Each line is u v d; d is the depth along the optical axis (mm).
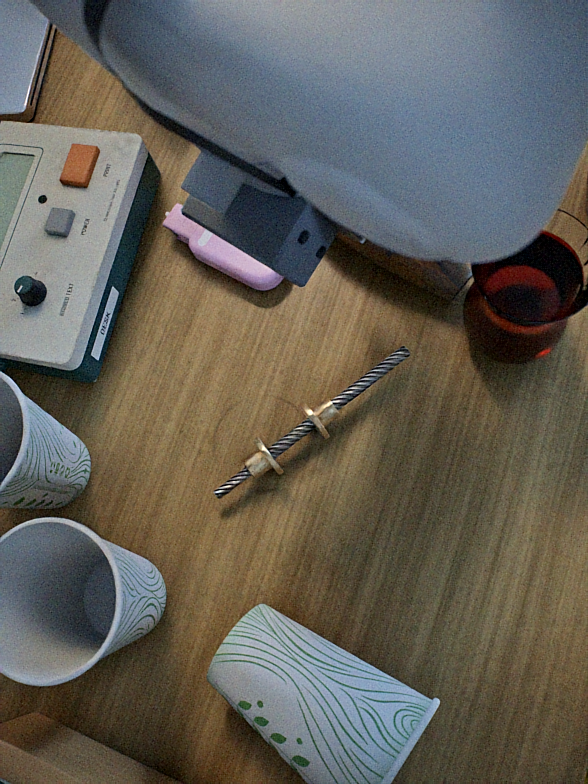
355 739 328
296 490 438
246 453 448
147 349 478
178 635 423
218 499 443
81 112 541
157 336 479
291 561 426
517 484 421
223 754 401
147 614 385
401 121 116
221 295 481
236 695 360
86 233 453
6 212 469
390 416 443
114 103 539
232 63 128
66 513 453
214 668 367
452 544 416
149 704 414
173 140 522
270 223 277
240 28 124
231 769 398
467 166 118
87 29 140
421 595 411
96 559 426
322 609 416
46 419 394
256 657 359
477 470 426
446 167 118
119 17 142
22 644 353
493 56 112
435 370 447
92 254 448
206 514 441
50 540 369
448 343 450
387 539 422
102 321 461
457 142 116
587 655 389
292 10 118
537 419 430
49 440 388
